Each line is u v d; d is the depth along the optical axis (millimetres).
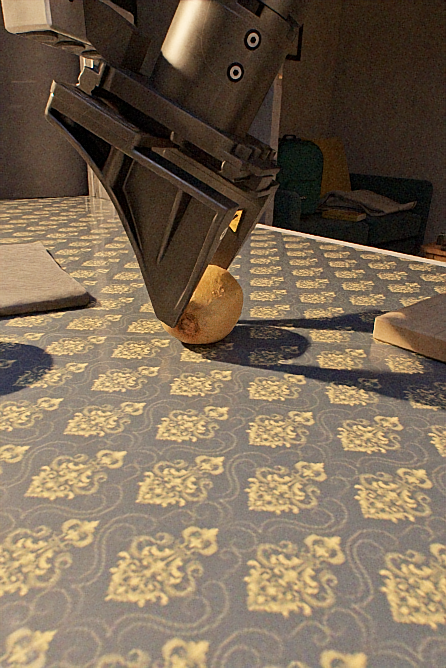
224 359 286
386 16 2982
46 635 129
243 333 323
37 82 822
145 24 2322
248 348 301
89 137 254
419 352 298
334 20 3167
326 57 3216
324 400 246
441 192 2971
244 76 241
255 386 257
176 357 286
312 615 137
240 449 206
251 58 237
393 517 172
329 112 3389
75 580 145
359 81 3193
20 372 263
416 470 197
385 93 3087
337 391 255
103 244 551
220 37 231
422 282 449
